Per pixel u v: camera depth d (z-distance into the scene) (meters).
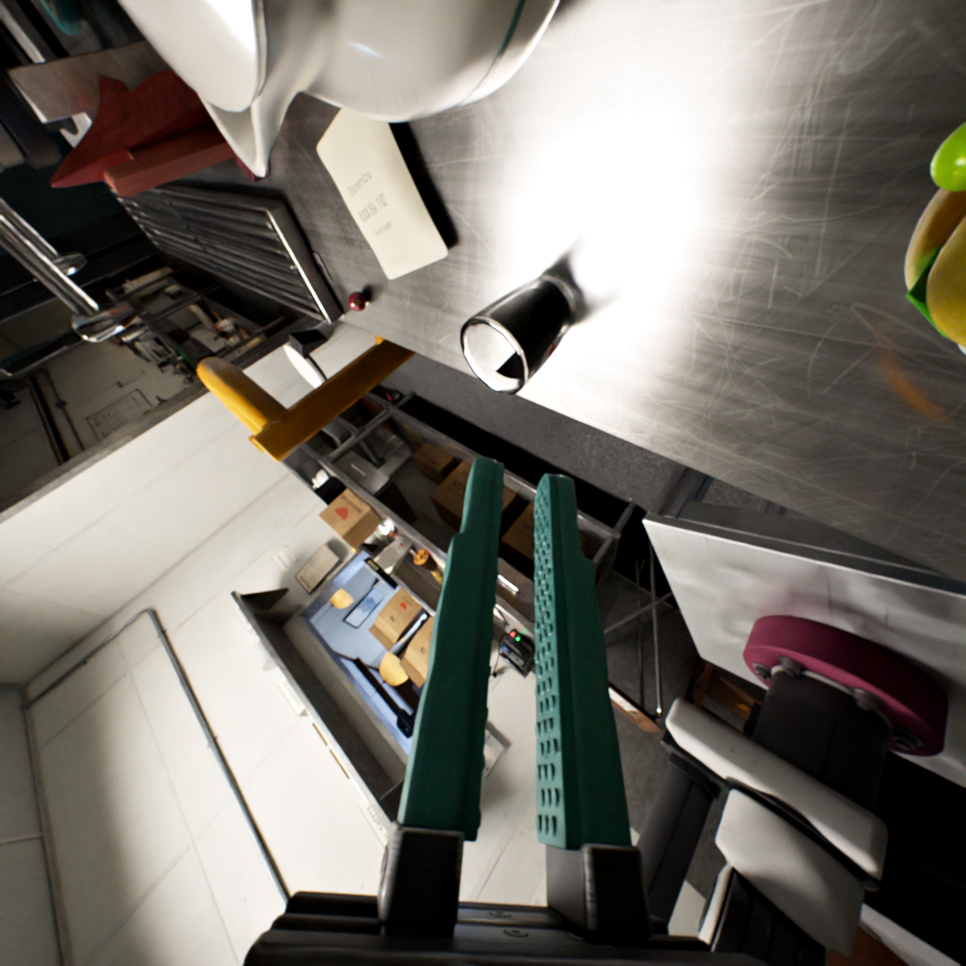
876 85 0.104
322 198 0.314
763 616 0.460
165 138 0.273
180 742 2.058
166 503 2.600
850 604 0.354
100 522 2.352
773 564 0.385
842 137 0.114
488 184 0.204
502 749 1.804
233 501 2.970
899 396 0.150
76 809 1.940
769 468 0.212
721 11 0.113
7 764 2.008
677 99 0.132
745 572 0.424
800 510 0.218
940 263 0.094
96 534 2.363
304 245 0.384
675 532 0.459
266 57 0.086
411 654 2.059
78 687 2.352
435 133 0.204
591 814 0.070
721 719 1.636
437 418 2.814
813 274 0.141
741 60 0.117
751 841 0.335
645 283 0.185
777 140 0.124
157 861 1.756
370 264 0.336
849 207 0.123
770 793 0.342
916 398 0.146
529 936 0.059
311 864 1.662
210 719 2.107
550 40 0.144
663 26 0.123
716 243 0.154
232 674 2.245
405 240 0.255
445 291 0.293
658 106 0.137
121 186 0.265
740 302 0.164
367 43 0.096
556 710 0.083
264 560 2.724
